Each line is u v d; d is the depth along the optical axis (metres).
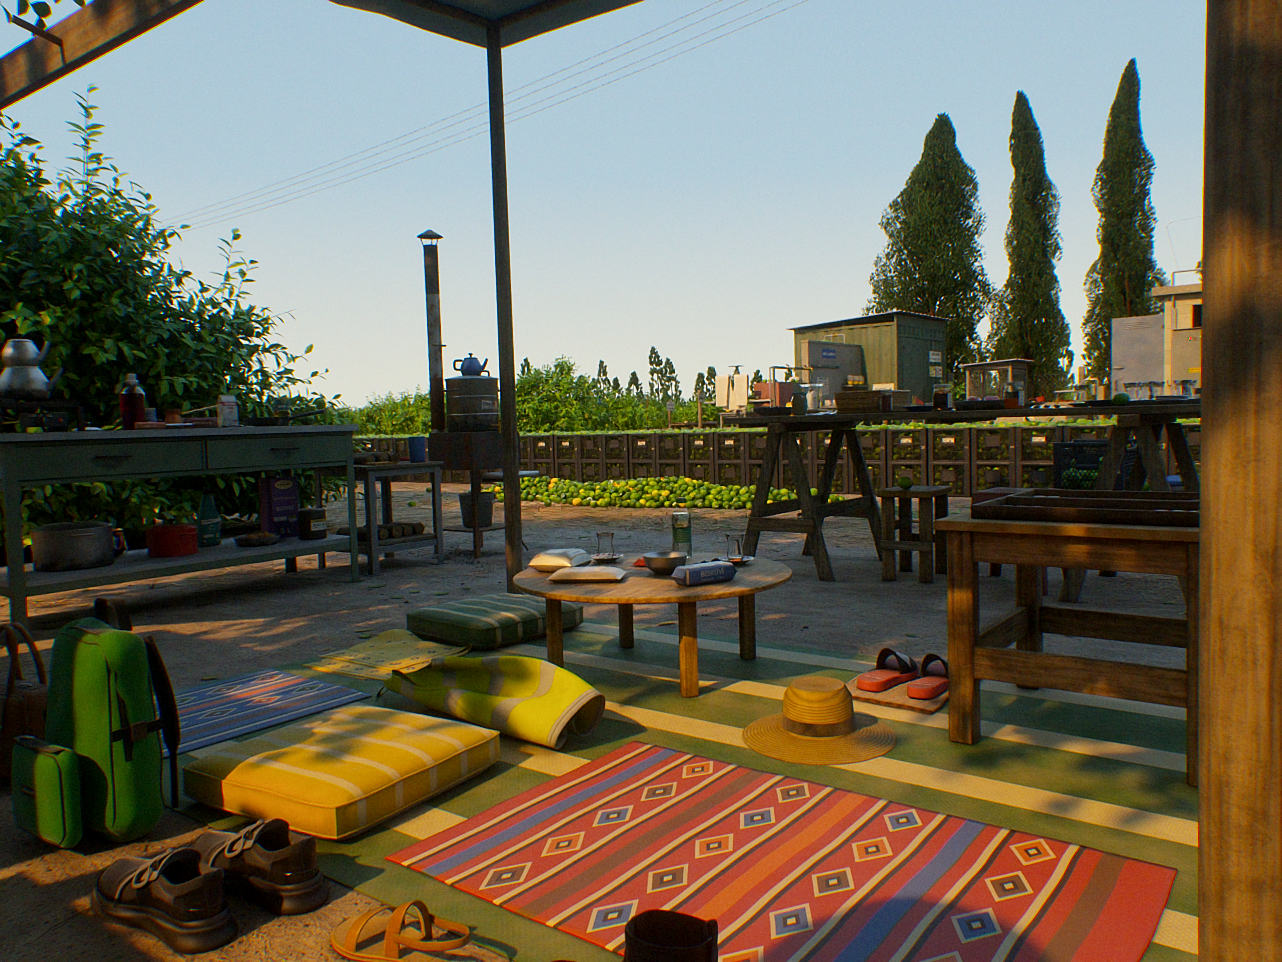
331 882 1.584
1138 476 4.074
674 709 2.448
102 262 5.569
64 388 5.552
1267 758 0.701
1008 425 7.882
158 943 1.411
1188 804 1.789
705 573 2.589
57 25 1.726
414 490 10.987
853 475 8.699
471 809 1.855
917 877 1.527
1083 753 2.061
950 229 21.556
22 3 4.010
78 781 1.696
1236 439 0.697
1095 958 1.294
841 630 3.289
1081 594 3.793
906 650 2.990
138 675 1.754
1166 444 7.146
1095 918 1.394
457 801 1.896
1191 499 2.282
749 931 1.381
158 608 4.086
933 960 1.297
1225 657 0.712
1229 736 0.713
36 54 1.785
